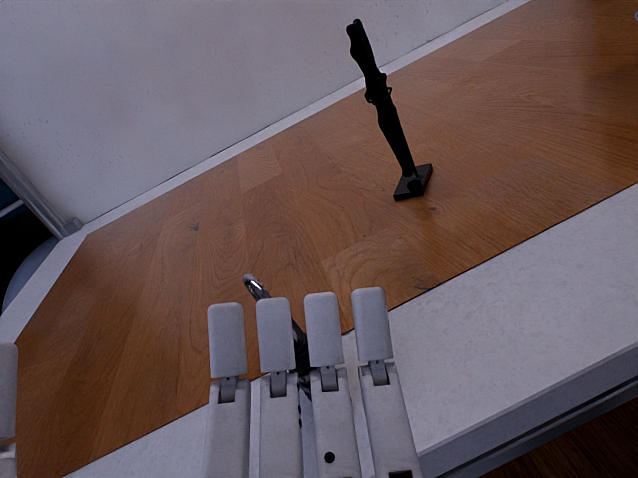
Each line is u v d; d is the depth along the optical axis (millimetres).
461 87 624
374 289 166
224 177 788
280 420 149
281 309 165
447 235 350
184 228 653
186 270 522
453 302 289
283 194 587
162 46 869
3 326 660
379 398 152
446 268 318
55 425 374
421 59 862
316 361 161
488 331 257
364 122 689
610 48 507
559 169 356
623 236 270
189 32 866
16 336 600
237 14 869
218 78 918
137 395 357
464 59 732
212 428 148
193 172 939
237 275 453
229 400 159
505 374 230
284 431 146
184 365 363
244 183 705
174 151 969
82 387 406
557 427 249
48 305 642
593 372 214
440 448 216
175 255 579
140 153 955
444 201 393
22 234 1648
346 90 935
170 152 969
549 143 395
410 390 248
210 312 165
